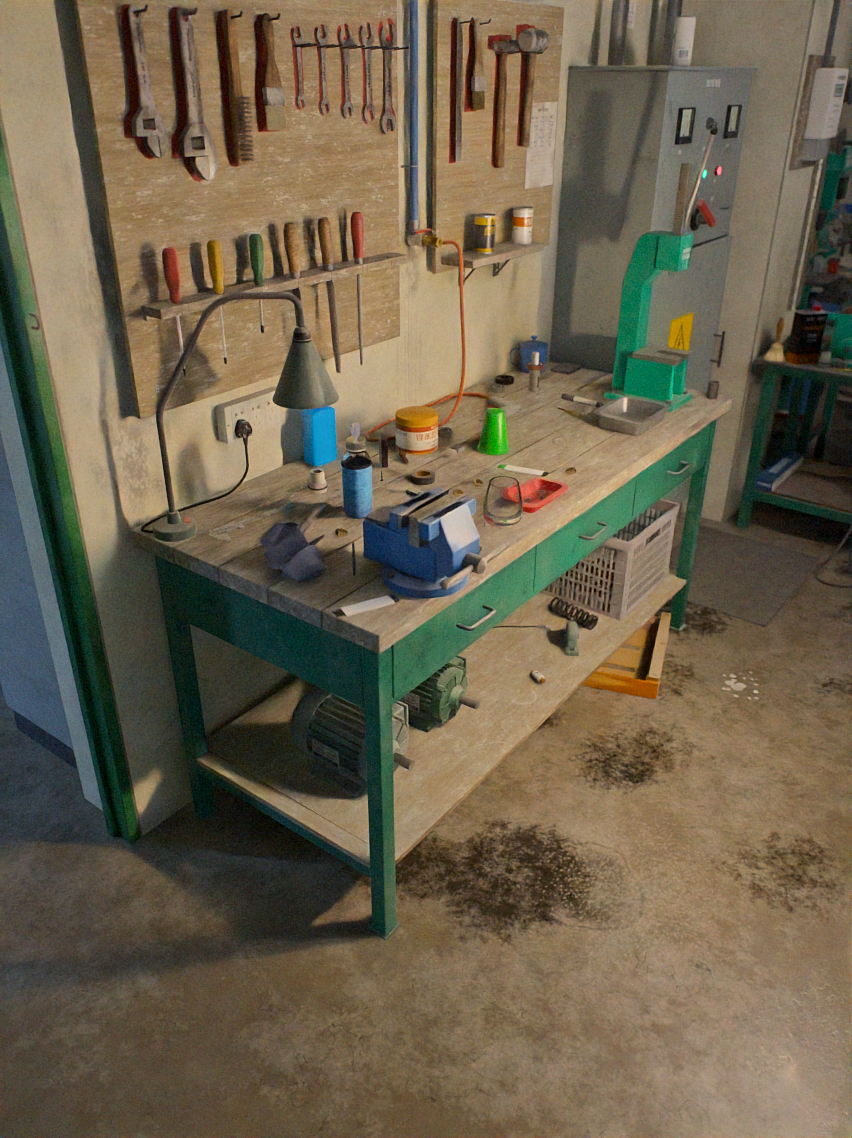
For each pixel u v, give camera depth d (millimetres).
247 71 1839
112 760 2141
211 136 1778
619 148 2816
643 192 2822
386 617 1652
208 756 2256
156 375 1876
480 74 2385
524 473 2250
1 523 2204
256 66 1853
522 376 2977
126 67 1631
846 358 3444
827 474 3861
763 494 3741
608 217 2920
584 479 2219
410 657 1762
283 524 1810
